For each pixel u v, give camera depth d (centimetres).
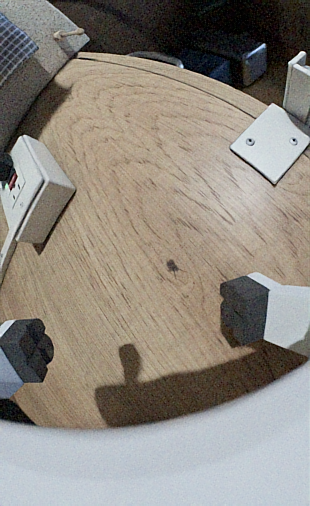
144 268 14.0
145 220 14.1
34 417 23.2
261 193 10.7
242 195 11.2
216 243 11.9
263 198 10.7
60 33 15.3
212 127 12.1
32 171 14.7
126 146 15.2
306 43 62.7
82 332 16.6
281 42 82.8
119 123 15.7
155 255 13.7
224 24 85.6
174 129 13.3
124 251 14.8
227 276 11.5
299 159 9.5
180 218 13.0
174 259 13.1
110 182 15.7
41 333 5.7
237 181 11.4
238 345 10.9
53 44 17.6
